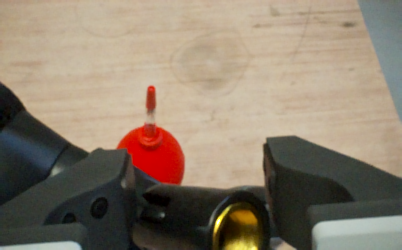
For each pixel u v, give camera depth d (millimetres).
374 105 604
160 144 452
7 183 182
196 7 649
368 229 92
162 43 620
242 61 618
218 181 545
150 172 456
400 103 1655
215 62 614
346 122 591
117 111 574
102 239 146
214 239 145
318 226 95
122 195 151
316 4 668
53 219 130
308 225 100
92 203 141
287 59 624
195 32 632
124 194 150
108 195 145
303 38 641
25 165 184
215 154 559
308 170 140
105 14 633
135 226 165
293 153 152
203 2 654
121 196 150
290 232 149
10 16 620
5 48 599
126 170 155
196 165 552
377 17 1810
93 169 152
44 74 588
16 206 133
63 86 583
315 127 585
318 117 591
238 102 591
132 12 638
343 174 136
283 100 597
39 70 590
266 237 157
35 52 600
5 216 128
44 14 626
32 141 187
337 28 652
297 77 614
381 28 1789
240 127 577
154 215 165
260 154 564
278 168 147
